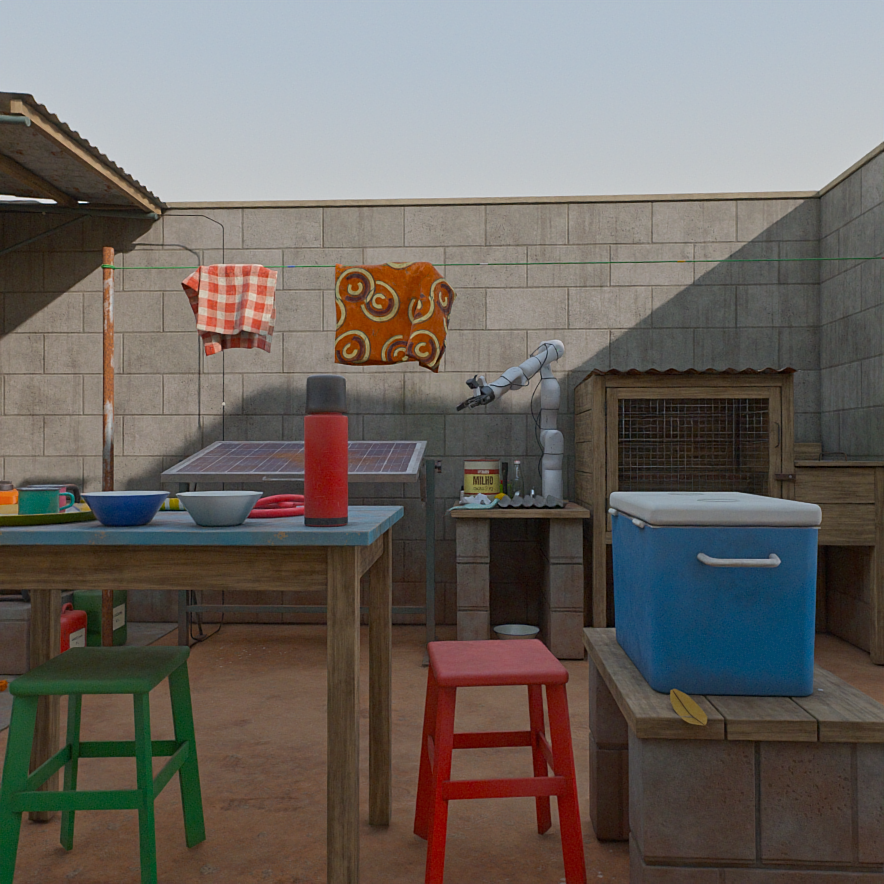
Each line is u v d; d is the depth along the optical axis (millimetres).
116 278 3944
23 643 2997
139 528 1315
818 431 3774
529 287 3846
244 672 3050
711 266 3805
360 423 3879
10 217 3973
